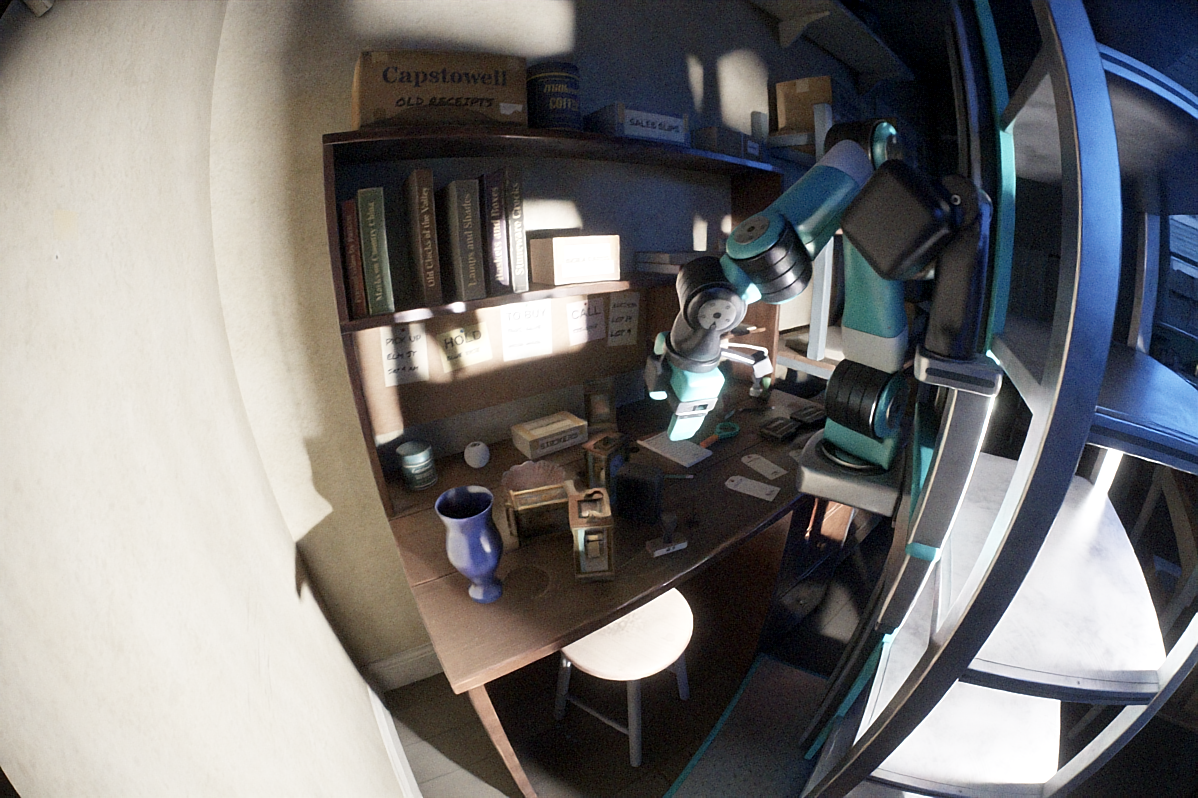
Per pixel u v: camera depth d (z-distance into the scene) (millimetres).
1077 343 165
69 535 123
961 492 283
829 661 1139
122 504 211
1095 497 405
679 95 1098
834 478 582
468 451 949
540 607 582
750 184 1240
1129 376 220
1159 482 639
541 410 1149
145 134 256
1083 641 208
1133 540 738
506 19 771
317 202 702
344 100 658
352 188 735
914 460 461
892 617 344
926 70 2029
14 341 82
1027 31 258
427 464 875
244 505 570
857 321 547
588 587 621
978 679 248
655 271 1104
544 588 619
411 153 725
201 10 294
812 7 1047
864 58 1376
